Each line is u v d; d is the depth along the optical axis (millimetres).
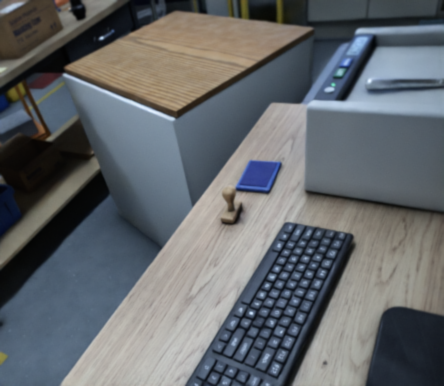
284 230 785
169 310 741
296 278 696
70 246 2101
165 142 1275
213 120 1260
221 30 1511
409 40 853
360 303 661
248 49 1334
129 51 1588
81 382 679
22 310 1863
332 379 587
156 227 1824
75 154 2271
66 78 1631
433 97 712
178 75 1321
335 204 829
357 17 2847
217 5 3637
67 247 2101
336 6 2865
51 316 1796
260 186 904
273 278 709
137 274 1852
